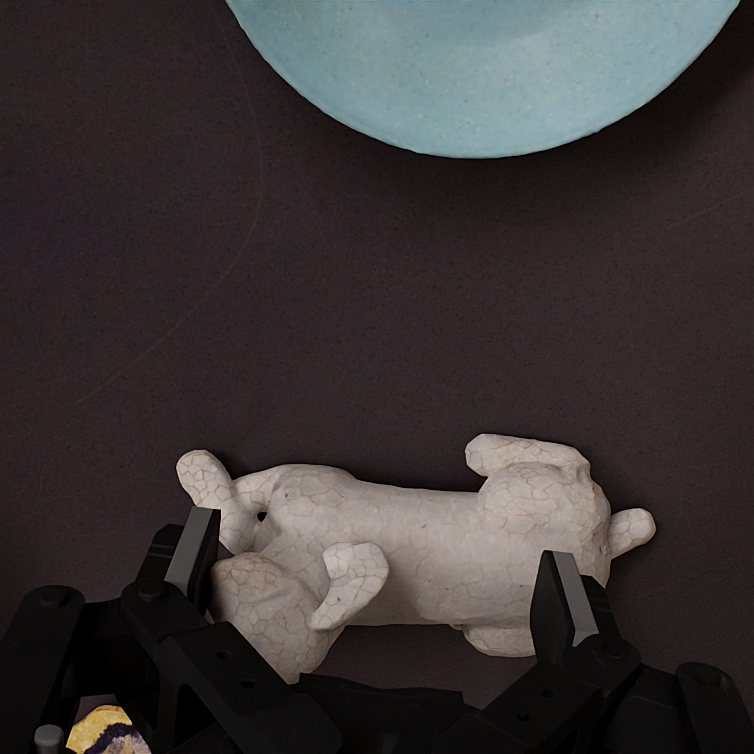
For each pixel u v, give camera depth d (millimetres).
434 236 258
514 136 229
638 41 227
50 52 239
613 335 269
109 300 263
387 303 265
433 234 257
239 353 270
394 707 191
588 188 253
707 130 248
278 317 266
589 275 262
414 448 281
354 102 226
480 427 279
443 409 277
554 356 271
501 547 262
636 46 227
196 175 251
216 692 179
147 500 287
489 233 257
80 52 239
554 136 228
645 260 261
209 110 245
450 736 172
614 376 273
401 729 185
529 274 262
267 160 250
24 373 271
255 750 169
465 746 170
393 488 272
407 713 189
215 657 188
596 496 267
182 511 289
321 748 165
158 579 218
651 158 250
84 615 211
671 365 272
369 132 225
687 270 262
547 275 262
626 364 272
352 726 184
